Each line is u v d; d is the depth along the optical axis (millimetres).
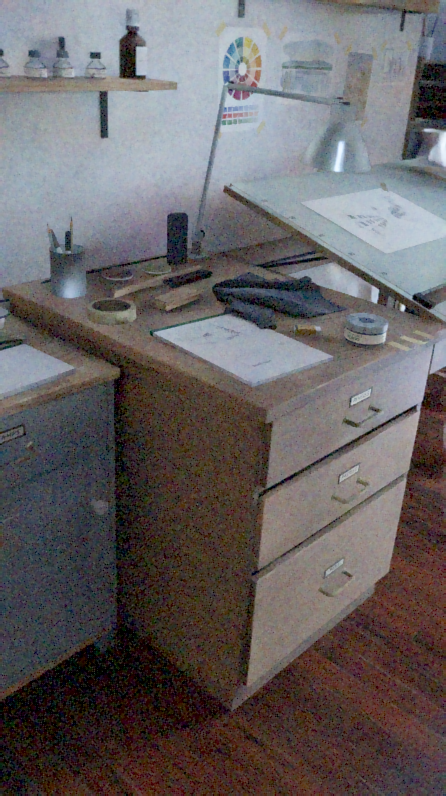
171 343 1408
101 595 1615
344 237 1868
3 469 1249
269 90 1607
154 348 1396
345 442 1458
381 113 2554
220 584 1443
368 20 2327
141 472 1519
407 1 2299
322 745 1517
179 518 1473
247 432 1259
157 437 1444
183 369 1316
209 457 1350
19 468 1319
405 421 1632
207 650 1544
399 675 1698
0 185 1609
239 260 2171
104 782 1416
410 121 4494
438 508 2323
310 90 2240
